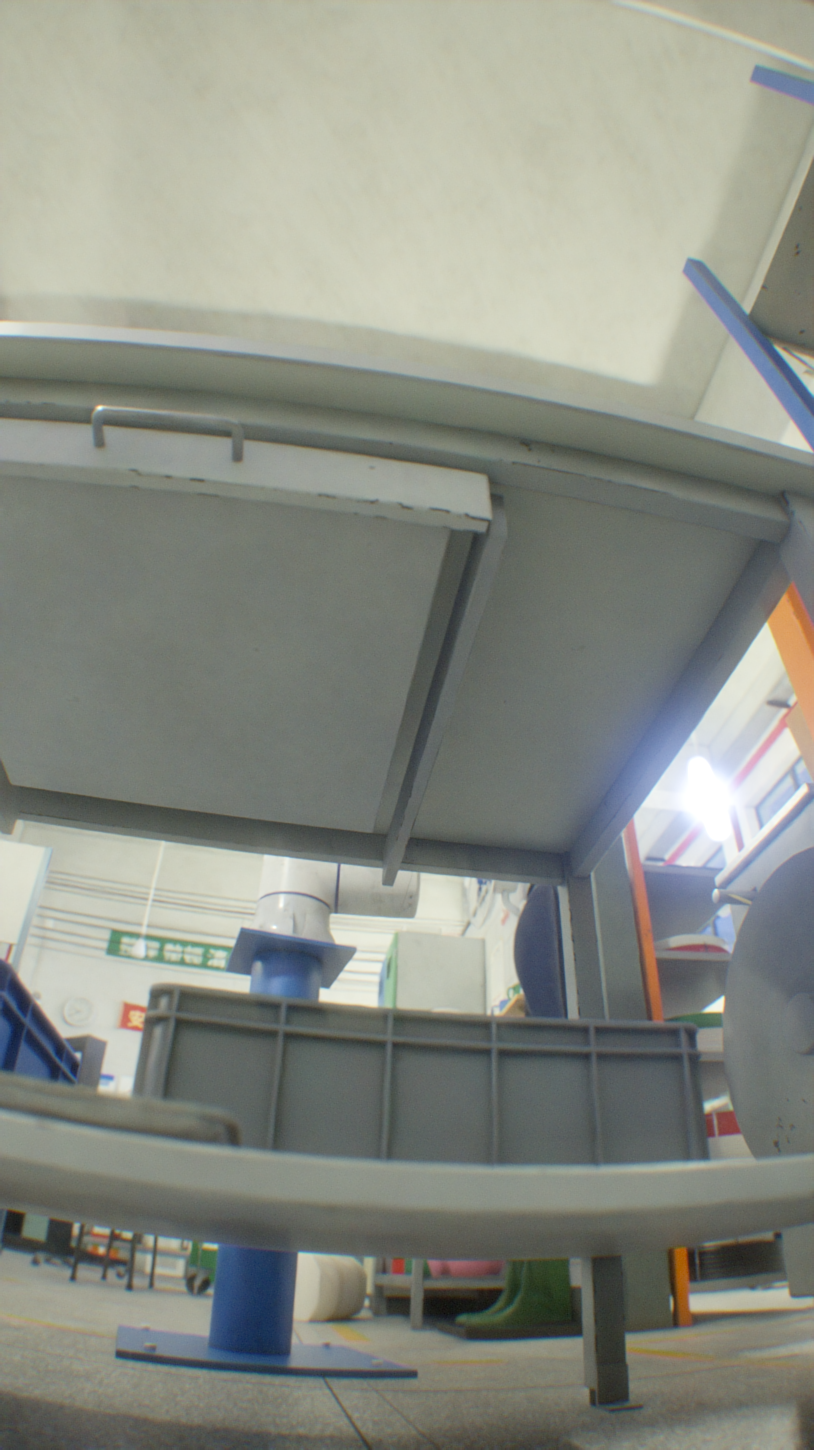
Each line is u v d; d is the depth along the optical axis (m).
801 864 0.835
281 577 0.636
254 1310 1.069
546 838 1.125
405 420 0.622
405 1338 1.632
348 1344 1.417
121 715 0.783
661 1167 0.285
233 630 0.685
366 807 0.894
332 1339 1.513
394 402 0.615
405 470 0.593
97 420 0.539
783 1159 0.291
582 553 0.727
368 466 0.589
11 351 0.574
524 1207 0.269
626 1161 0.463
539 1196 0.272
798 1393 0.598
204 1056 0.470
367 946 7.847
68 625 0.684
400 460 0.608
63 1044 0.632
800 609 1.173
